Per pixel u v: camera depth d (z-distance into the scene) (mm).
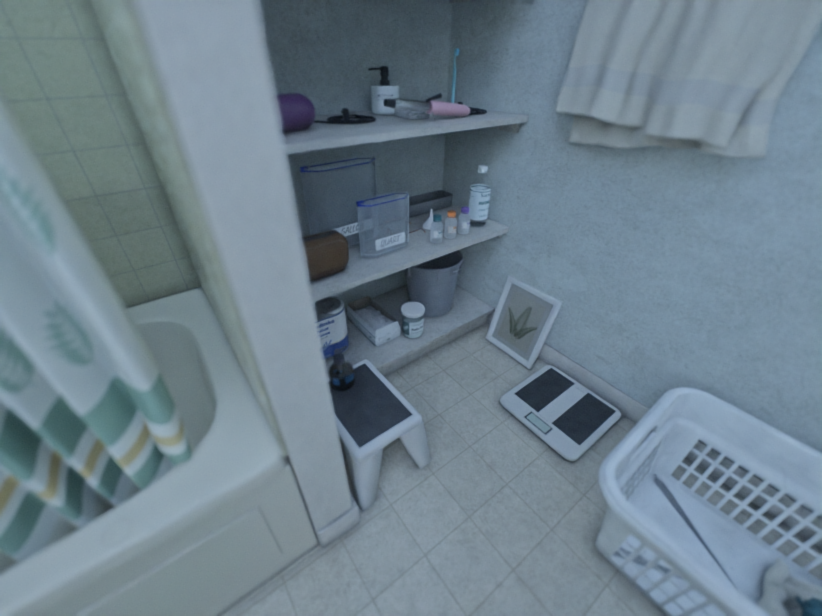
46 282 473
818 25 597
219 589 732
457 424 1192
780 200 741
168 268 1070
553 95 1048
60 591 503
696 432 938
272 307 492
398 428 935
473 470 1059
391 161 1366
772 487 928
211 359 875
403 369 1402
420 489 1013
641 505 970
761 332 843
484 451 1110
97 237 933
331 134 845
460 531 922
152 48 303
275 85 1020
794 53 619
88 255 452
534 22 1018
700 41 676
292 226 454
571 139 997
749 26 640
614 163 978
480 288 1610
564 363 1351
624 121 858
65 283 442
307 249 955
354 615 782
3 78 718
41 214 395
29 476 515
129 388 574
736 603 564
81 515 597
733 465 889
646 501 979
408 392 1306
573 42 955
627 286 1067
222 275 434
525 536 912
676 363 1028
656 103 769
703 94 712
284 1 940
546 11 982
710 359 953
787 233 749
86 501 629
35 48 725
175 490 609
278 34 967
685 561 613
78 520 592
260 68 355
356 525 934
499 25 1106
